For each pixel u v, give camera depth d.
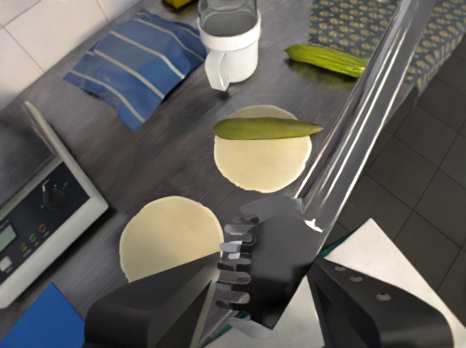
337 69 0.471
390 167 1.332
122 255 0.399
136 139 0.474
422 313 0.062
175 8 0.607
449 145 1.345
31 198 0.385
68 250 0.410
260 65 0.512
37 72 0.569
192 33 0.554
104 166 0.460
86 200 0.374
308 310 0.518
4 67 0.506
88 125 0.498
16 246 0.358
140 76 0.487
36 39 0.522
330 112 0.459
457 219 1.198
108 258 0.400
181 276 0.100
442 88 1.486
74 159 0.472
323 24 0.543
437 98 1.463
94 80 0.515
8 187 0.378
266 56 0.520
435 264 1.136
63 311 0.372
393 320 0.062
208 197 0.422
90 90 0.516
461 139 1.352
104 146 0.476
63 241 0.378
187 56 0.516
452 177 1.278
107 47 0.522
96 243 0.410
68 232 0.374
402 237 1.199
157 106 0.495
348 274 0.098
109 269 0.394
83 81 0.528
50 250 0.367
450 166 1.301
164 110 0.492
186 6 0.606
